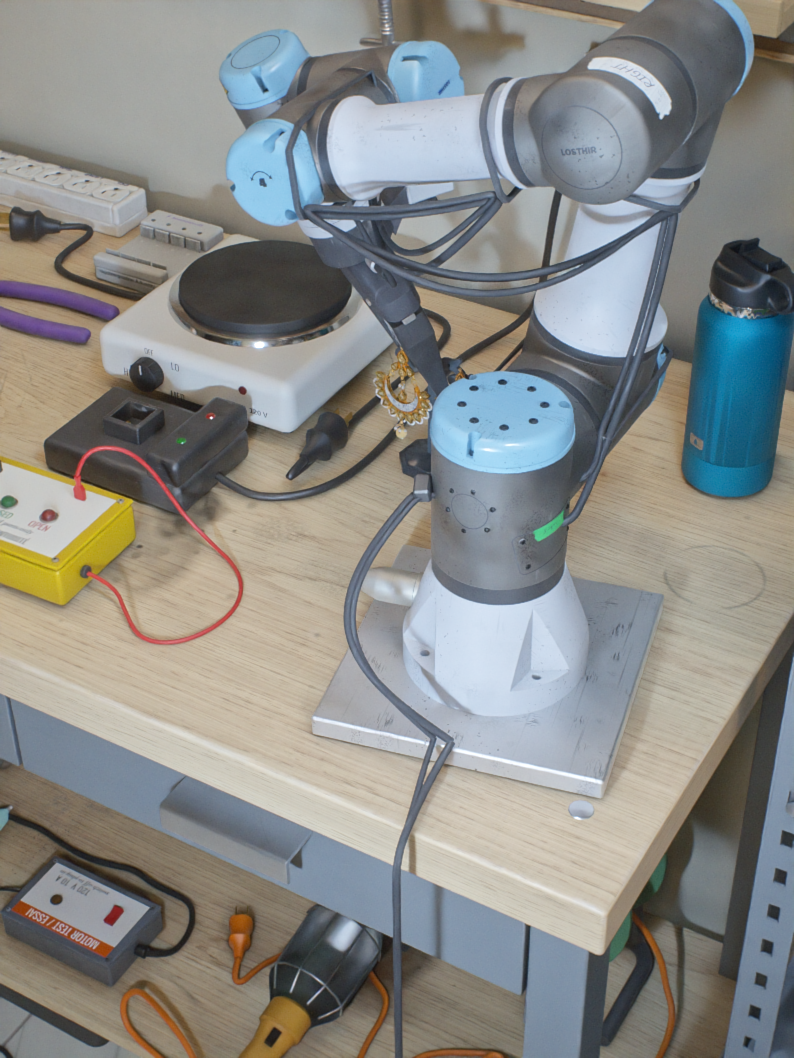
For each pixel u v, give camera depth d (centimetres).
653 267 106.7
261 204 106.8
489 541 109.2
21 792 209.6
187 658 123.1
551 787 112.3
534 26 145.9
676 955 189.1
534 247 157.9
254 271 152.0
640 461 141.9
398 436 141.9
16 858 201.2
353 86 110.0
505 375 111.0
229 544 133.6
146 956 187.3
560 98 94.1
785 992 147.0
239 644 124.2
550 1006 120.3
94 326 160.0
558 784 112.0
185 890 197.1
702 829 187.5
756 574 130.0
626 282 110.1
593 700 116.7
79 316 161.5
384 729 114.7
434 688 116.3
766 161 141.6
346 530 134.9
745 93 139.3
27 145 184.5
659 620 125.9
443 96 113.6
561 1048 122.3
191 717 118.3
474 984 186.3
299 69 116.9
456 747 113.3
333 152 104.0
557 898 105.8
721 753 119.3
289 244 155.9
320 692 120.1
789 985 147.6
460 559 111.1
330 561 131.8
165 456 134.0
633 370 109.7
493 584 111.2
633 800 111.7
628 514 136.2
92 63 173.5
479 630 113.1
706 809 185.5
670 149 96.7
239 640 124.6
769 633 124.6
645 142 93.3
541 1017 121.6
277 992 183.1
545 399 108.7
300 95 109.3
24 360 155.4
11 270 168.7
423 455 141.3
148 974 187.7
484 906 117.6
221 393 143.8
